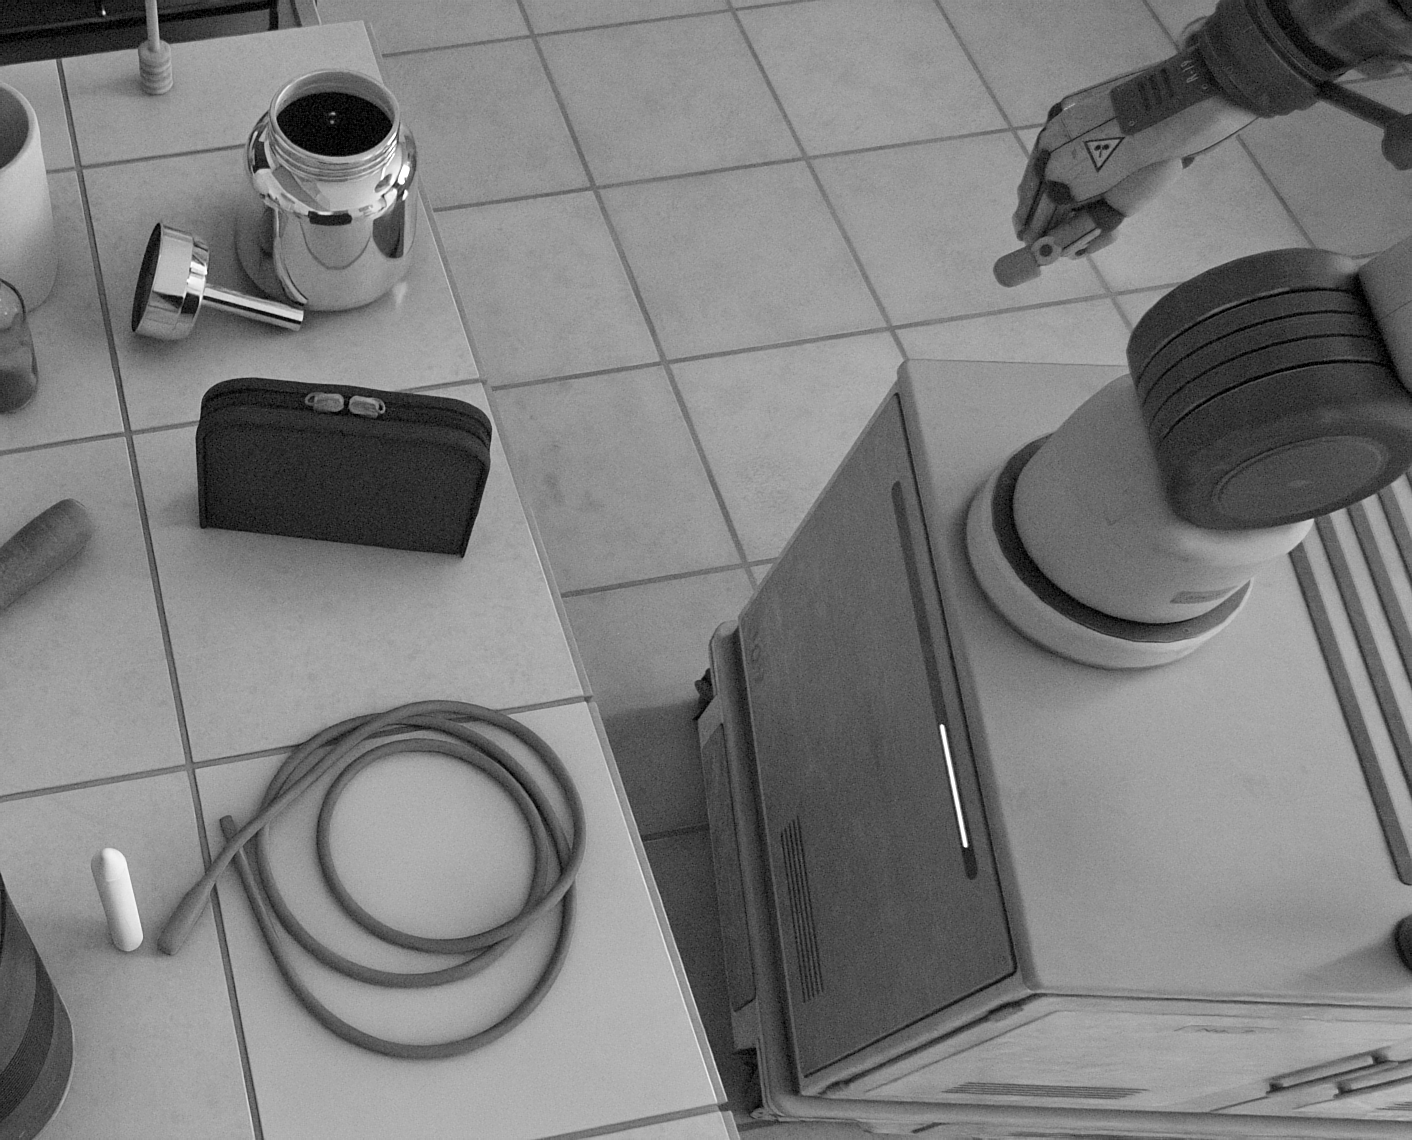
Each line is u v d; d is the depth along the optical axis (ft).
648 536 5.849
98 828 2.144
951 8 7.271
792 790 4.356
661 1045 2.002
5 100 2.388
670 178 6.740
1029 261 2.340
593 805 2.163
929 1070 3.752
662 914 2.096
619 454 6.031
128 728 2.218
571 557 5.803
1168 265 6.508
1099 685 3.273
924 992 3.452
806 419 6.115
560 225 6.606
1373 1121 4.301
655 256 6.523
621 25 7.208
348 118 2.552
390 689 2.250
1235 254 6.538
